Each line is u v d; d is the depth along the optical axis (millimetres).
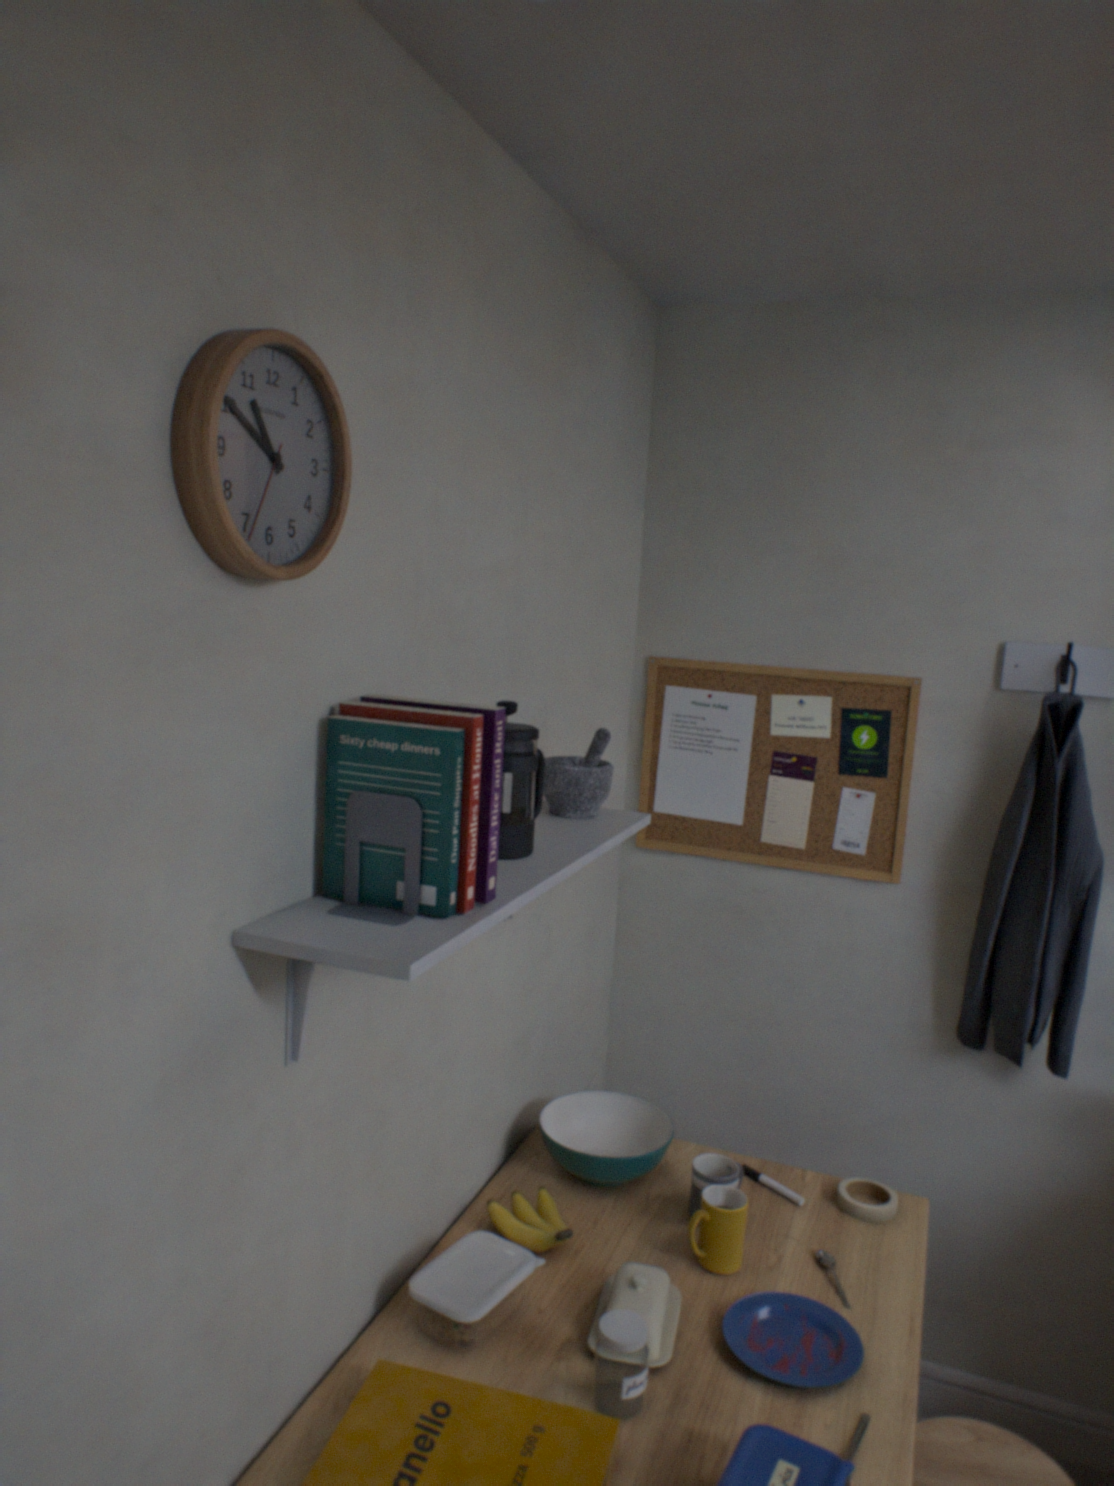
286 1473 1288
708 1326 1594
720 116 1443
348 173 1229
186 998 1110
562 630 2038
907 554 2270
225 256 1049
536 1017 2125
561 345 1886
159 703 1027
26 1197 934
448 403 1514
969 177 1595
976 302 2173
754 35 1232
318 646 1271
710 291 2264
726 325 2351
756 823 2435
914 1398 1473
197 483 1005
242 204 1065
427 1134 1700
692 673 2450
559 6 1196
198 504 1017
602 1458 1285
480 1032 1862
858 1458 1363
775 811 2416
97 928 981
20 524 856
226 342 1024
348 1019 1428
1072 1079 2267
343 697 1334
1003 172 1570
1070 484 2149
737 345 2347
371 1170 1534
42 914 919
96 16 875
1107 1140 2255
